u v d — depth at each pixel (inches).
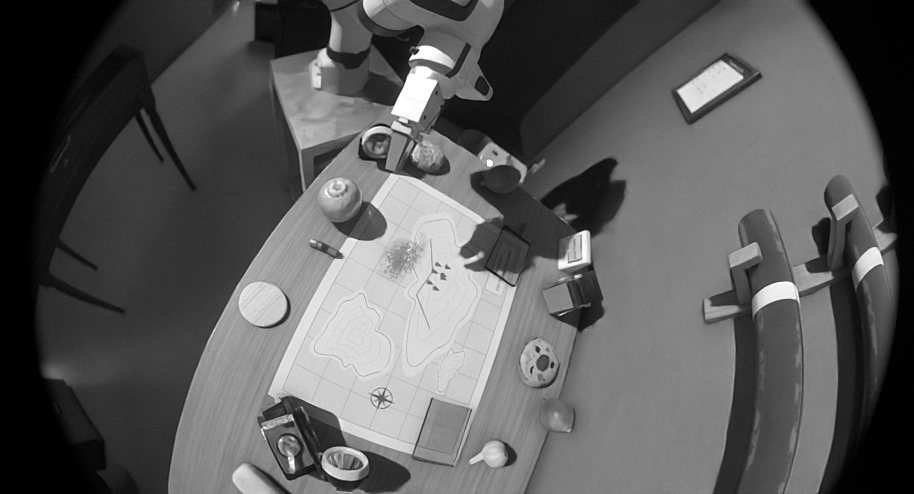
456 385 18.30
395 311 18.11
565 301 21.66
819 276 5.24
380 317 17.55
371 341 16.81
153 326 27.27
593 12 33.96
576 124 56.75
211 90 42.51
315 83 23.00
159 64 27.76
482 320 20.73
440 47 10.47
